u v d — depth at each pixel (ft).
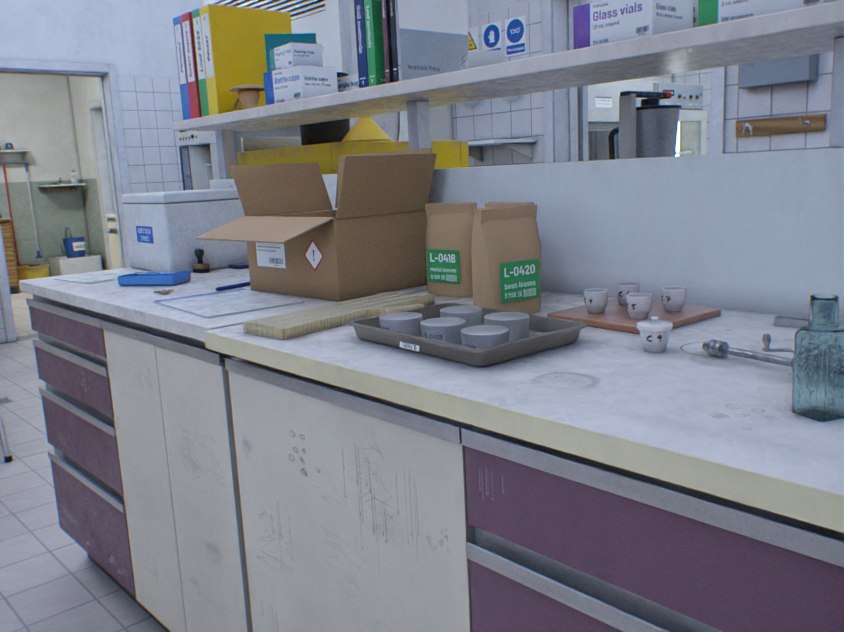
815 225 3.944
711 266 4.393
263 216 5.729
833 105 3.881
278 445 4.287
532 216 4.506
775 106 11.140
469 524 3.240
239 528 4.864
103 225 31.065
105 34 20.693
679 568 2.481
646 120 5.502
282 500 4.351
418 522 3.456
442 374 3.274
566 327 3.791
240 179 6.005
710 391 2.853
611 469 2.682
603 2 4.303
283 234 5.069
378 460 3.608
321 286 5.378
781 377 2.985
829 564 2.123
